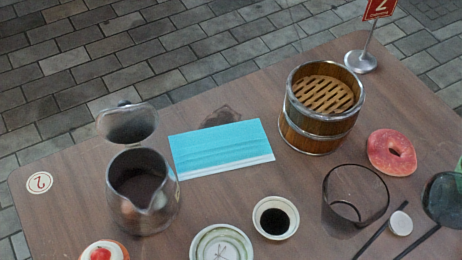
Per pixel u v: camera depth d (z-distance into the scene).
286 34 2.118
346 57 0.969
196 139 0.841
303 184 0.793
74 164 0.805
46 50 2.017
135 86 1.911
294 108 0.760
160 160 0.732
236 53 2.037
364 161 0.824
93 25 2.123
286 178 0.800
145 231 0.706
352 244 0.731
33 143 1.731
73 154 0.817
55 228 0.734
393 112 0.893
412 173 0.812
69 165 0.804
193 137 0.844
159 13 2.182
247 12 2.201
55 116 1.805
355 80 0.787
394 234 0.743
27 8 2.176
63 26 2.112
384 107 0.899
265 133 0.855
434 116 0.889
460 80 1.979
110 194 0.671
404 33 2.144
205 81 1.935
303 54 0.980
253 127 0.861
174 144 0.834
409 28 2.164
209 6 2.222
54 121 1.791
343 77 0.812
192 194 0.777
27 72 1.939
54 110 1.823
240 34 2.110
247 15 2.188
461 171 0.751
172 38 2.082
